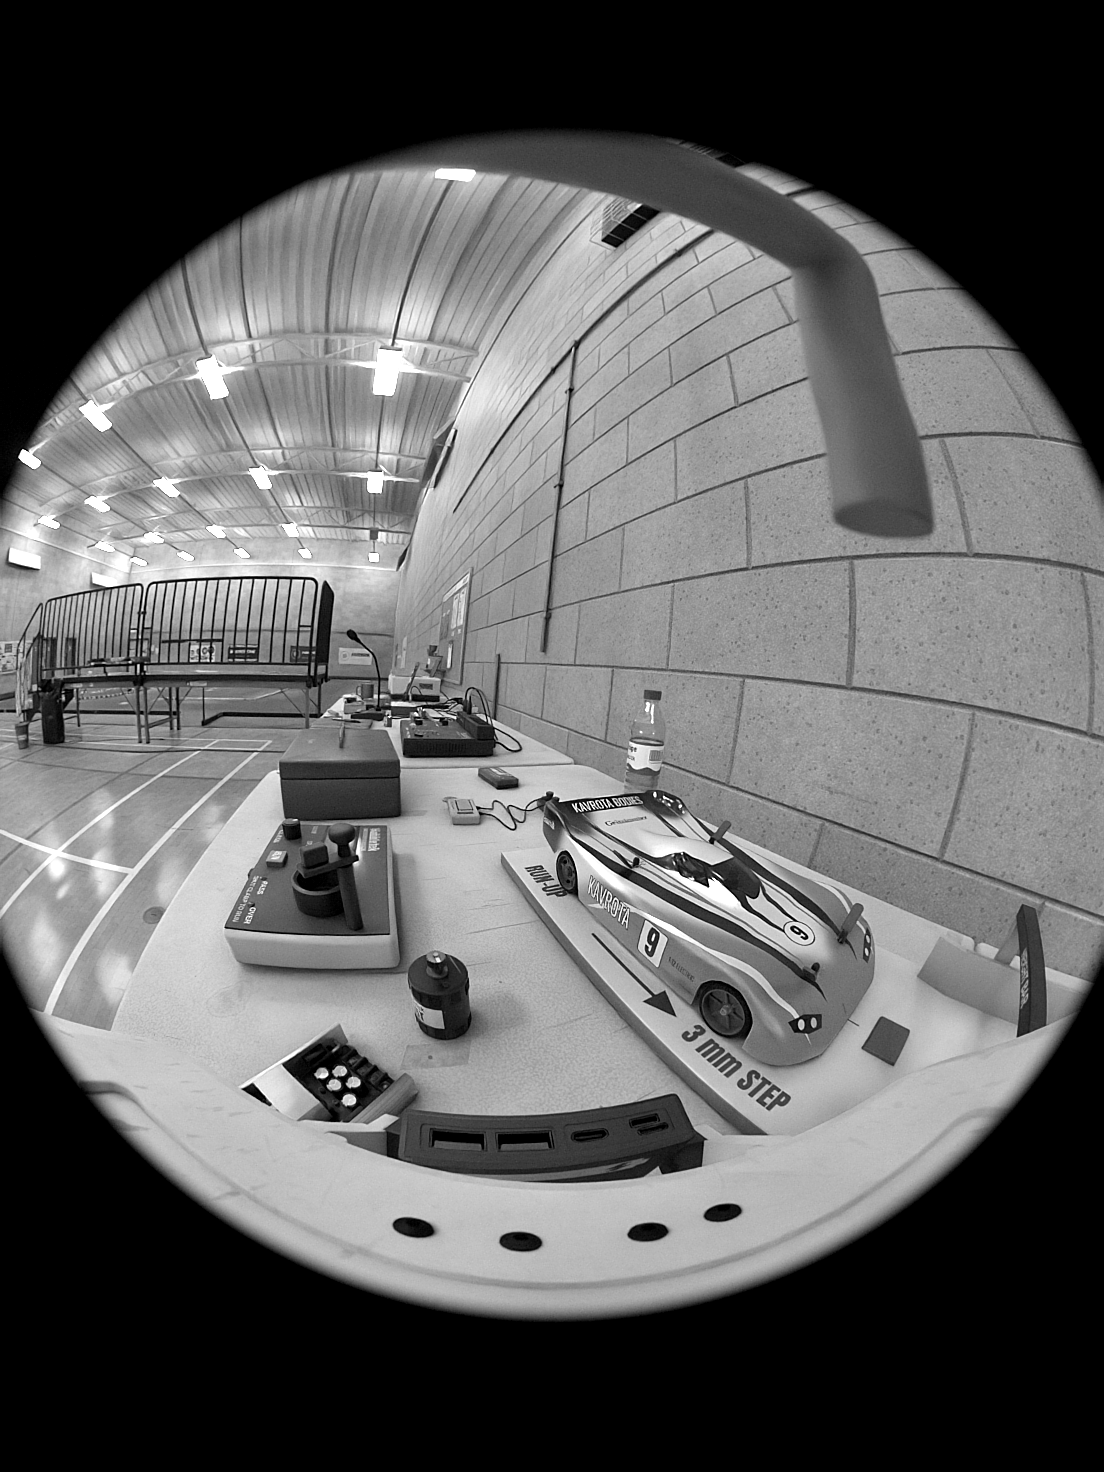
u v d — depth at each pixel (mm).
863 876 415
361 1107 90
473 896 338
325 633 3829
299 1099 75
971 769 271
